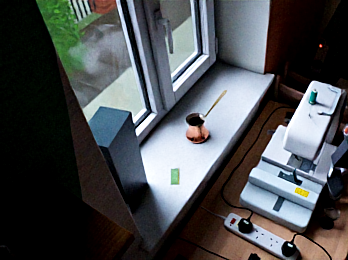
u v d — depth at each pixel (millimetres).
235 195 1244
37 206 488
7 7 365
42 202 493
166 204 1041
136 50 1057
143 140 1246
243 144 1414
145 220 1009
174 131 1259
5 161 447
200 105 1342
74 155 574
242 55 1430
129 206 990
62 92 497
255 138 1429
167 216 1010
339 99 1145
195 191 1069
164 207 1034
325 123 1066
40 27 418
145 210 1035
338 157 787
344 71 1705
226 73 1469
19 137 455
